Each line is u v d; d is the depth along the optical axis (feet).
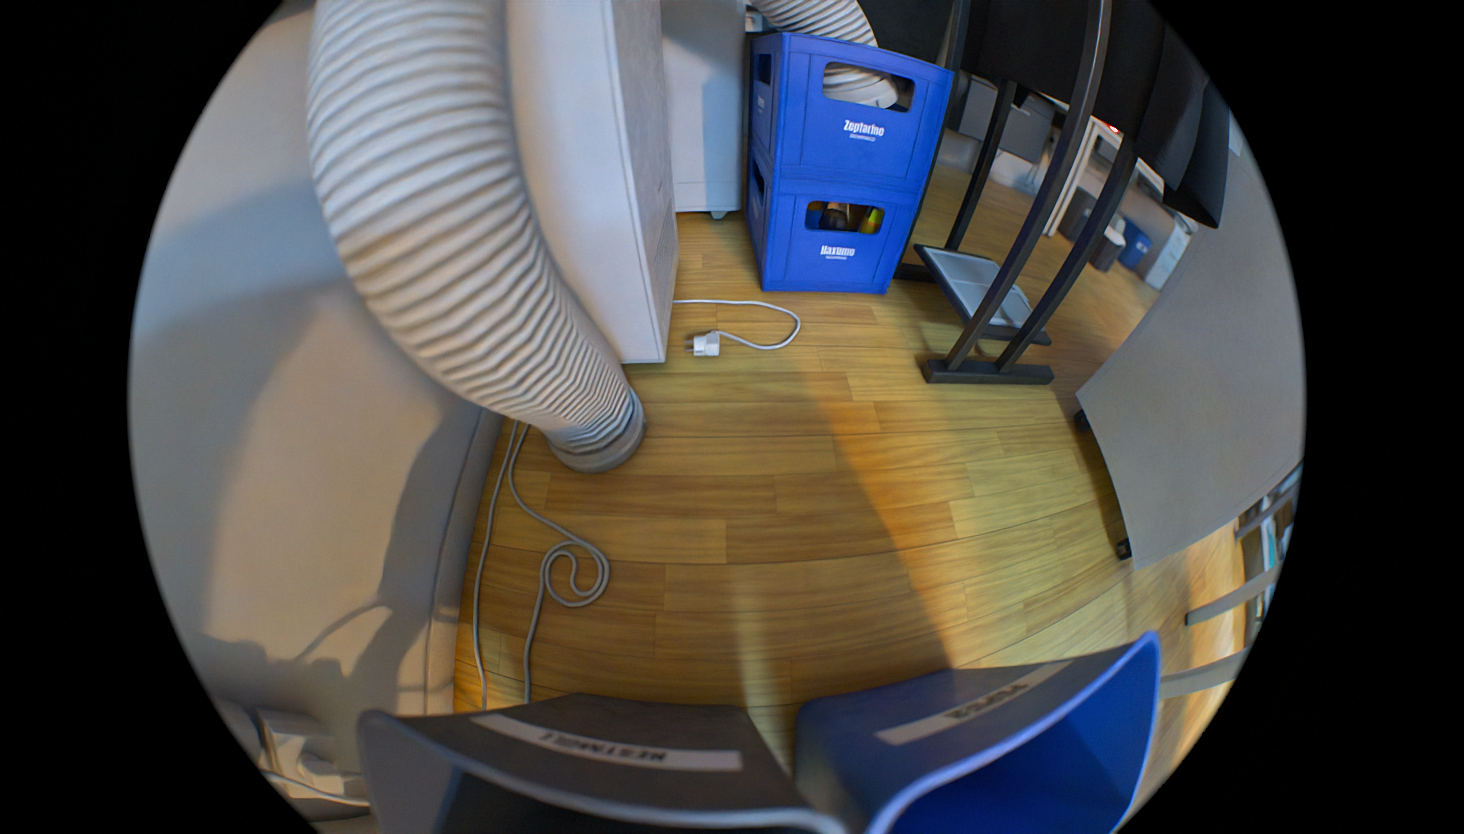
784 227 2.014
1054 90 0.705
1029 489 1.534
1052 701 0.308
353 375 0.816
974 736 0.345
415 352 0.636
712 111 2.192
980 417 1.836
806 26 1.036
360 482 0.824
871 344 2.179
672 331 2.251
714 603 1.337
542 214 1.200
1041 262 3.158
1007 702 0.431
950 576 1.326
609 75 0.781
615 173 1.091
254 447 0.370
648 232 1.450
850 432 1.806
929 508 1.537
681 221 3.152
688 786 0.367
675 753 0.532
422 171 0.387
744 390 1.973
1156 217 2.770
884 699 0.843
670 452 1.757
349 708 0.396
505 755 0.347
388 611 0.810
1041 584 1.204
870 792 0.311
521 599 1.306
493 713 0.553
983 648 1.086
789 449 1.758
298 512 0.515
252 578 0.252
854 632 1.232
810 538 1.493
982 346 2.194
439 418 1.326
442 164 0.408
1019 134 2.835
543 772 0.328
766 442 1.783
